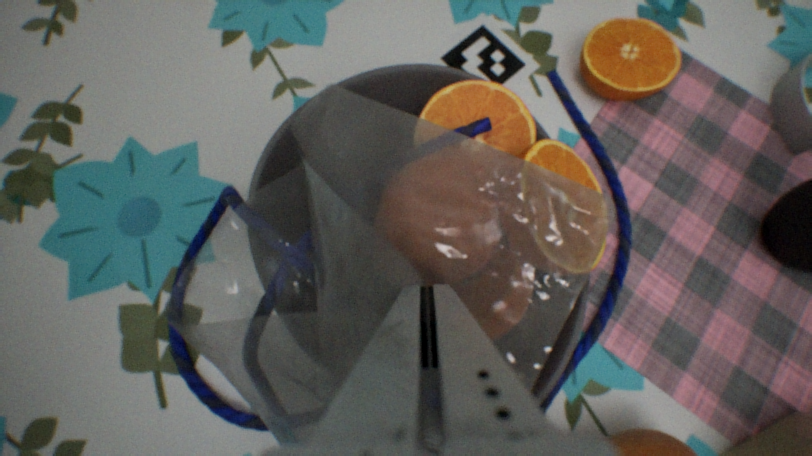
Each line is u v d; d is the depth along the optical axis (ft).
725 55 1.194
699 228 1.039
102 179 0.967
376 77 0.853
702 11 1.231
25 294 0.889
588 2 1.210
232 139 1.016
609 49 1.051
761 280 1.015
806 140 1.065
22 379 0.846
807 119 1.045
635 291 0.984
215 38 1.088
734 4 1.247
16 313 0.878
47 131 0.988
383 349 0.330
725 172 1.087
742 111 1.142
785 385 0.951
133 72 1.045
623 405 0.918
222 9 1.113
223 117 1.030
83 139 0.989
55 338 0.870
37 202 0.942
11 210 0.933
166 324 0.893
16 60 1.030
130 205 0.955
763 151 1.113
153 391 0.857
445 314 0.402
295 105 1.053
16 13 1.064
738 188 1.077
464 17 1.164
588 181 0.755
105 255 0.922
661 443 0.750
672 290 0.991
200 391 0.836
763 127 1.133
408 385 0.272
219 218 0.917
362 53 1.109
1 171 0.955
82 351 0.867
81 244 0.924
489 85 0.795
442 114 0.801
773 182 1.090
